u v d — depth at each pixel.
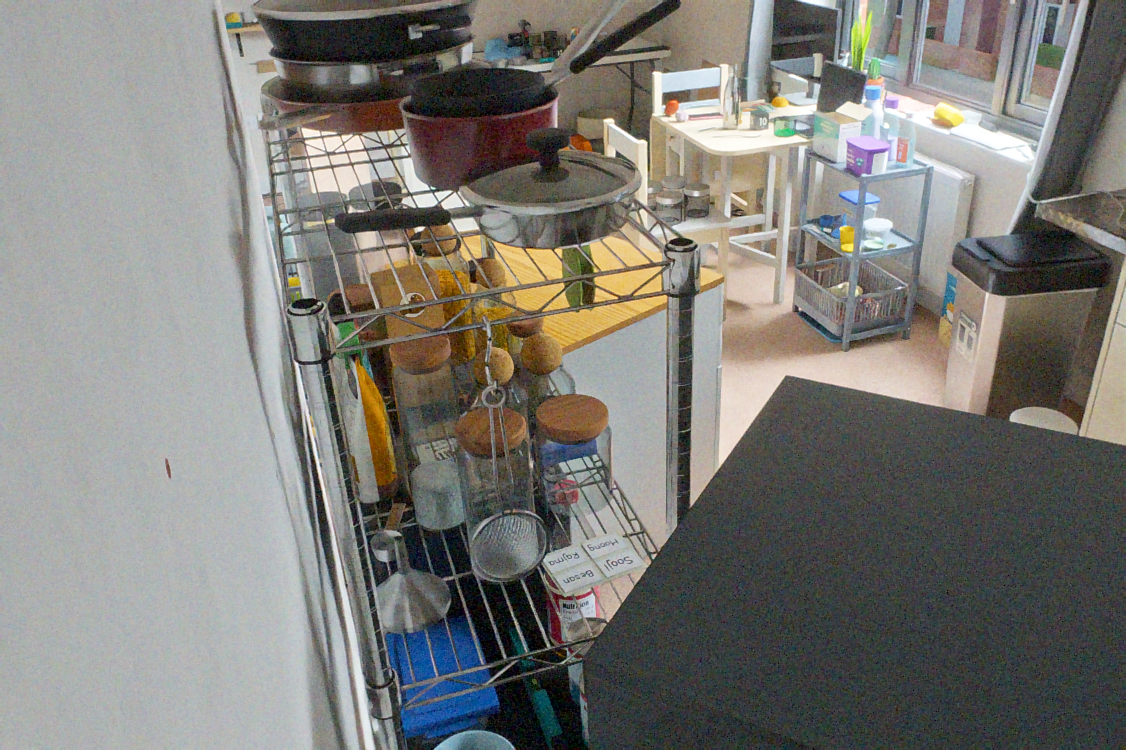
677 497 0.931
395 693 0.936
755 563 0.699
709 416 2.681
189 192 0.532
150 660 0.240
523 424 0.991
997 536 0.712
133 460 0.265
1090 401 2.495
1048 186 3.062
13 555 0.161
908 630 0.633
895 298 3.726
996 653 0.611
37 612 0.167
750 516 0.748
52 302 0.215
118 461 0.247
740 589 0.675
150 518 0.272
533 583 1.457
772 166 4.451
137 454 0.271
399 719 0.961
